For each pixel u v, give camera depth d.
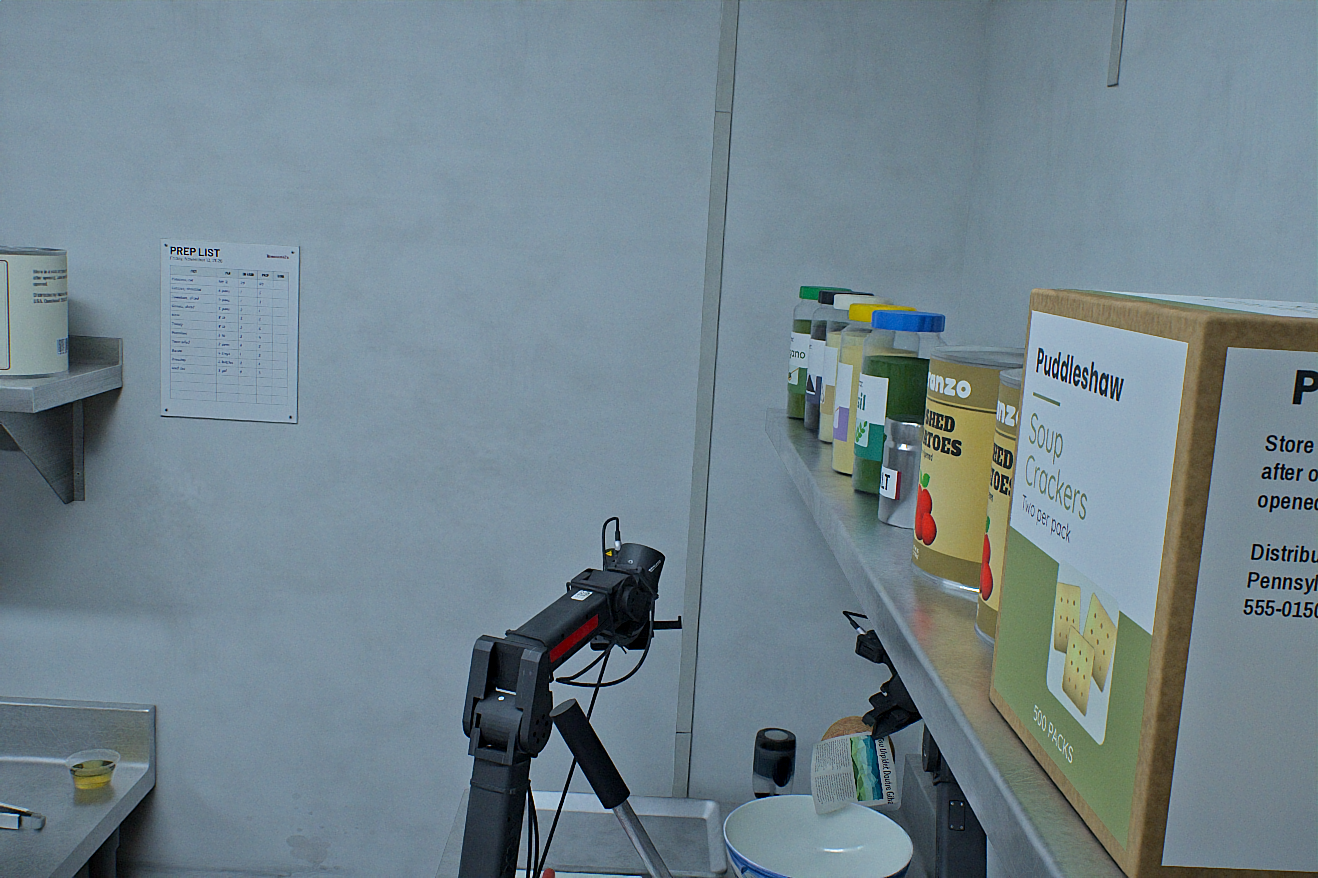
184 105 1.976
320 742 2.139
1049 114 1.618
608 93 1.975
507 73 1.970
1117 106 1.379
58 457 2.005
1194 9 1.192
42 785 2.031
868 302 1.613
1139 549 0.550
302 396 2.048
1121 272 1.339
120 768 2.106
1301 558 0.517
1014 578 0.715
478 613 2.105
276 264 2.011
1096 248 1.419
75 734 2.105
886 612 0.950
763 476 2.071
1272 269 1.014
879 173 1.996
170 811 2.158
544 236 2.009
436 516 2.079
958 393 0.979
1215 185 1.126
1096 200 1.428
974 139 1.988
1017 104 1.765
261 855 2.171
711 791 2.155
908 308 1.415
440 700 2.129
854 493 1.343
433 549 2.088
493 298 2.024
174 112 1.977
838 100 1.978
